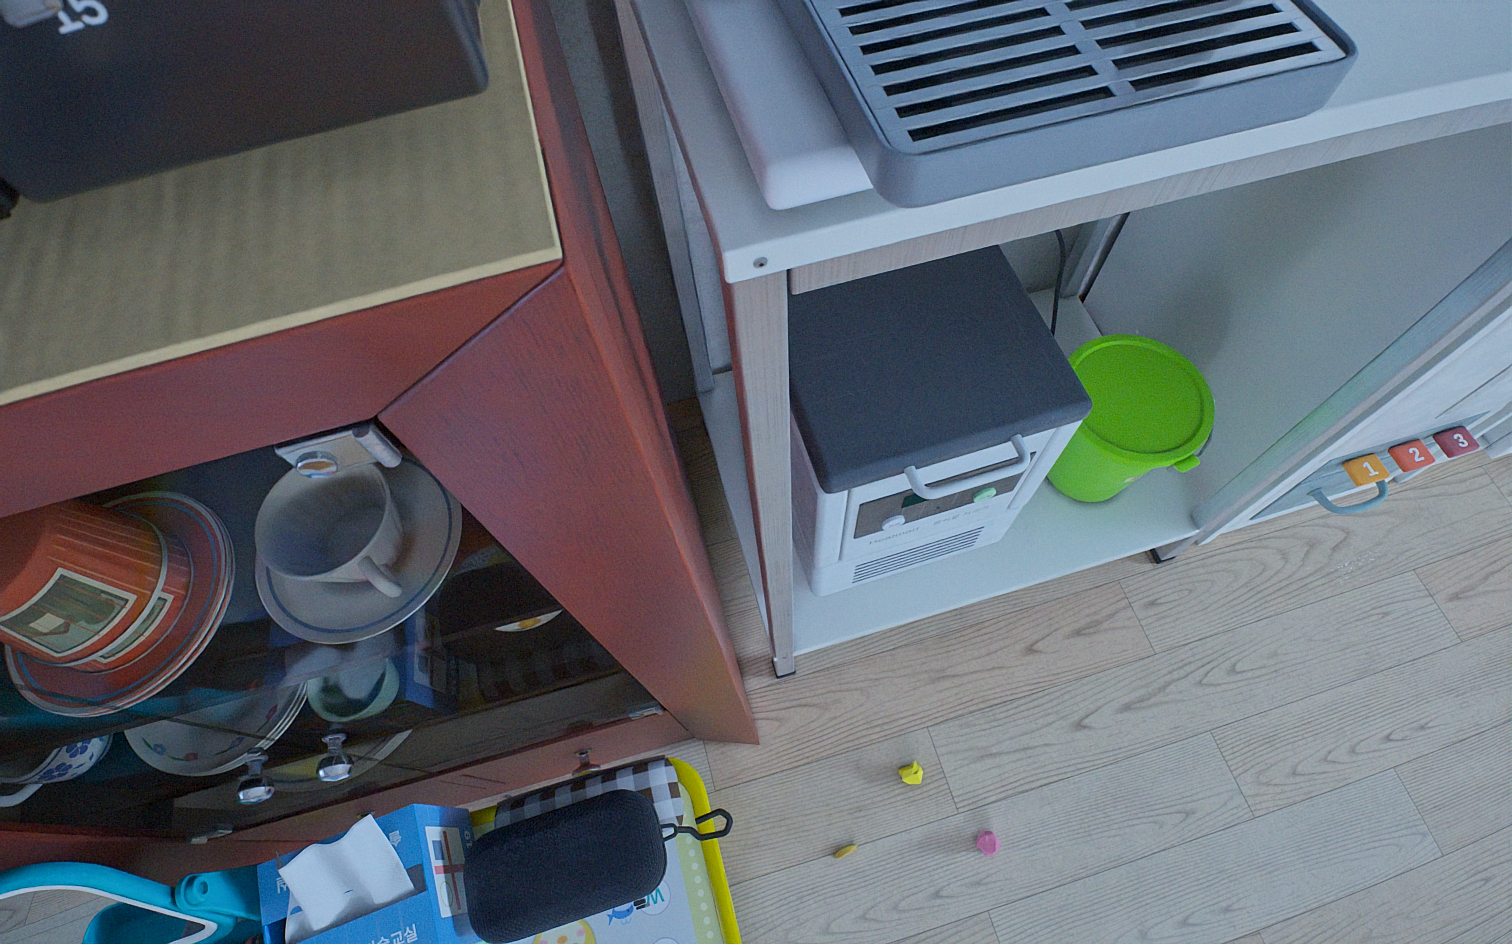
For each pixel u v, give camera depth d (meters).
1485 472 1.119
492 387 0.215
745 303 0.316
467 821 0.716
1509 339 0.680
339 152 0.179
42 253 0.169
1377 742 0.957
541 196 0.168
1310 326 0.796
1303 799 0.932
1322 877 0.892
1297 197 0.768
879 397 0.668
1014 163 0.236
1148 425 0.838
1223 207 0.871
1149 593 1.065
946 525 0.833
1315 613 1.038
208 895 0.553
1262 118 0.248
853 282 0.728
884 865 0.927
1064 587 1.076
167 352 0.155
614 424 0.229
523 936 0.607
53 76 0.131
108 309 0.160
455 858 0.661
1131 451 0.824
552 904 0.607
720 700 0.688
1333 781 0.939
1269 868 0.900
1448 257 0.632
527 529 0.320
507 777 0.887
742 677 1.043
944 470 0.688
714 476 1.187
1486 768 0.933
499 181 0.171
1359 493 1.115
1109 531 0.975
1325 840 0.910
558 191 0.187
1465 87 0.310
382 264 0.161
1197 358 0.987
